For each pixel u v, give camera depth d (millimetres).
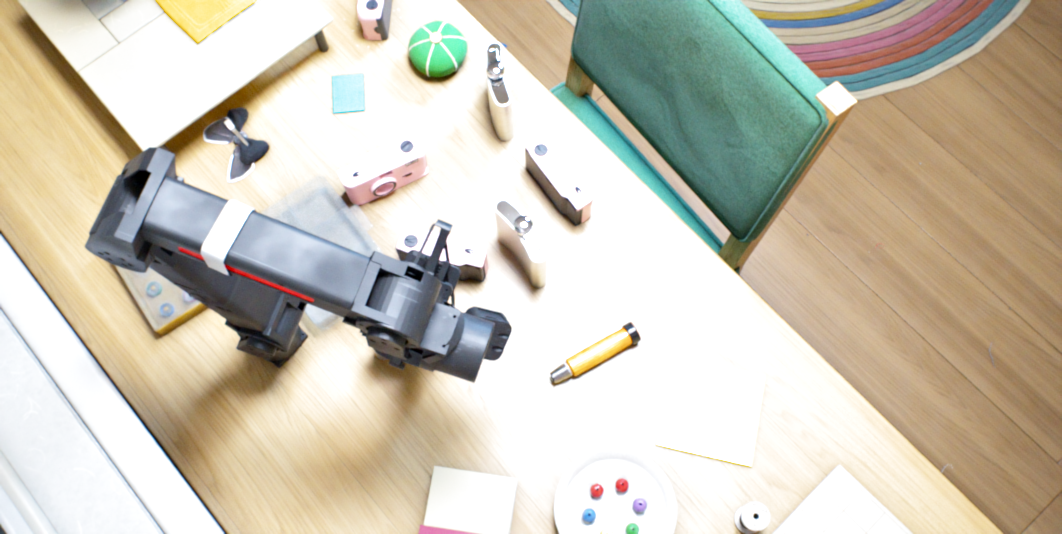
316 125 1316
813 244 2040
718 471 1148
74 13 1296
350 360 1204
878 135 2122
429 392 1188
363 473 1157
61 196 1289
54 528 906
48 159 1308
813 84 1131
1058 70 2166
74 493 916
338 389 1192
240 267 821
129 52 1274
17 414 943
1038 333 1965
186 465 1165
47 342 978
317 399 1188
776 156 1236
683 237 1249
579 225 1258
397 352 881
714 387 1179
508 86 1329
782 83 1148
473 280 1236
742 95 1215
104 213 854
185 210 812
